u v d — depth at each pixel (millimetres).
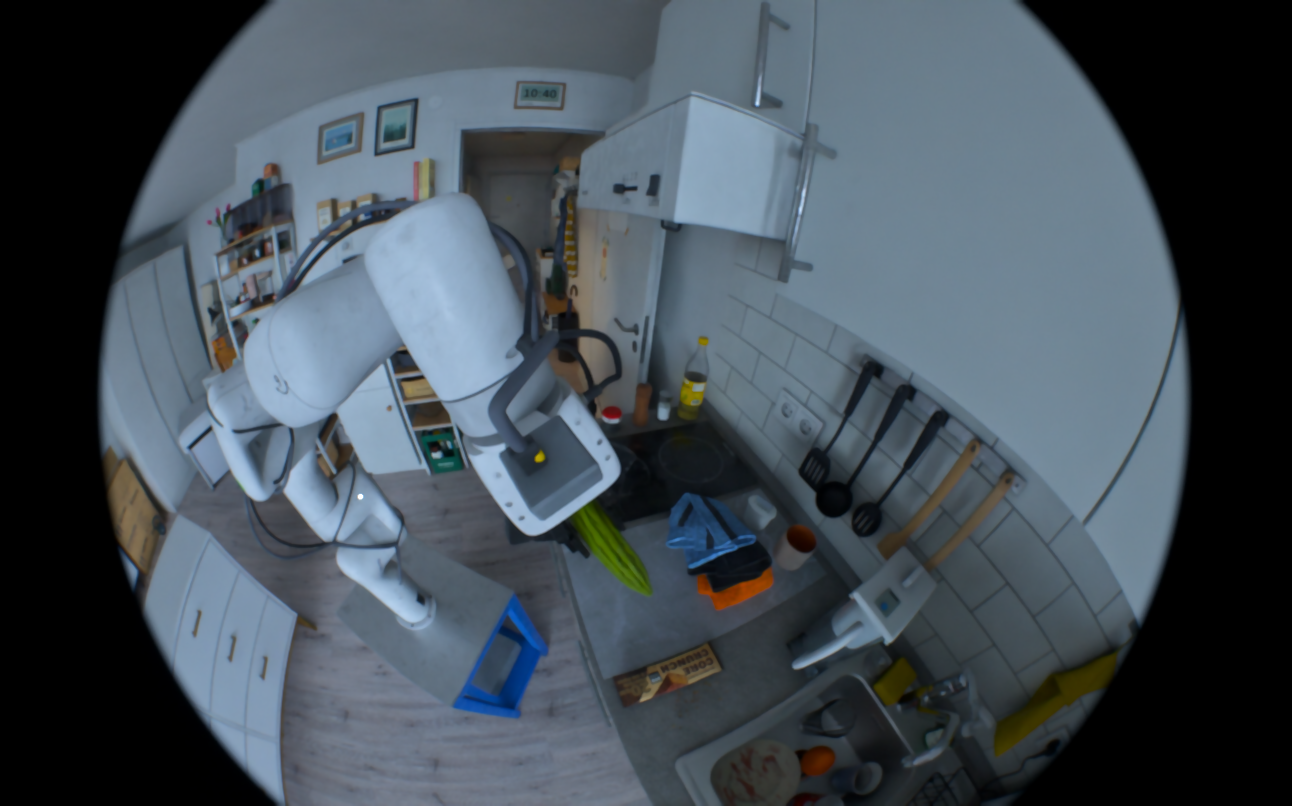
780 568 618
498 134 2478
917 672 350
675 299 1263
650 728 339
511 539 241
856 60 152
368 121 838
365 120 824
